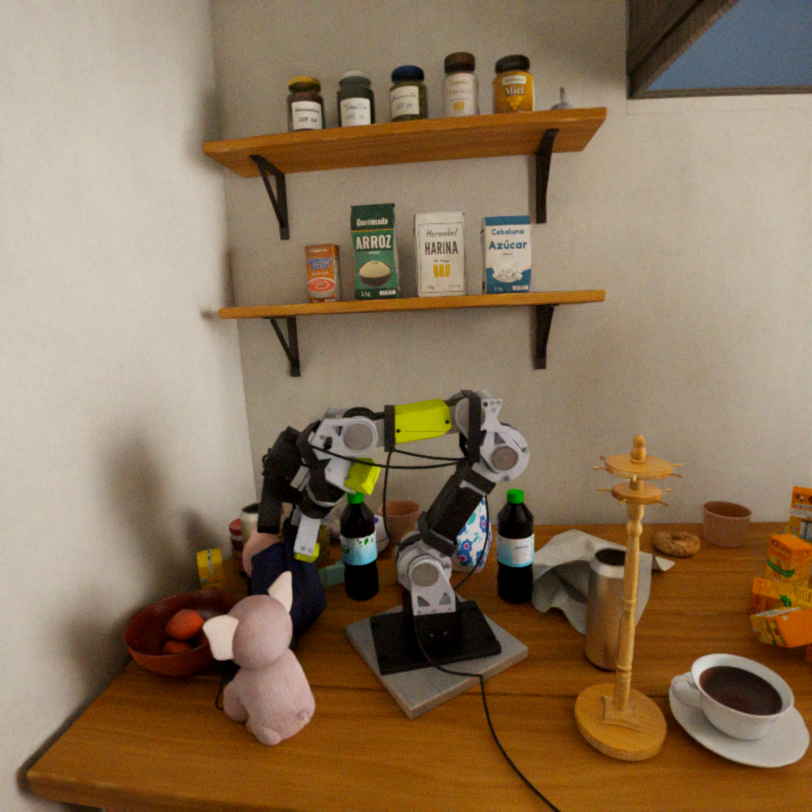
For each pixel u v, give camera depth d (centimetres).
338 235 107.5
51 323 60.8
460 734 56.5
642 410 107.9
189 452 92.7
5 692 51.9
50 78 59.7
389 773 51.7
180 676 68.1
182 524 89.6
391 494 118.2
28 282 57.3
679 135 96.1
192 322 94.7
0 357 53.4
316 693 64.0
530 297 88.3
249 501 118.4
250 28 100.6
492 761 52.6
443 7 96.0
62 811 58.2
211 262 102.3
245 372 116.1
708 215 98.5
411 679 63.6
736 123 94.4
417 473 116.5
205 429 98.9
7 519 53.7
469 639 69.9
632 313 104.1
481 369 110.0
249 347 114.8
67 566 62.3
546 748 53.8
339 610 83.5
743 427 106.1
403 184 103.9
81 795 51.0
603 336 105.7
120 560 72.6
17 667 53.8
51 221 60.7
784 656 65.2
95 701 62.9
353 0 97.5
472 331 108.5
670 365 105.3
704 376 105.0
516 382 109.7
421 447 115.1
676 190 98.2
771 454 106.6
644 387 106.8
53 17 59.6
